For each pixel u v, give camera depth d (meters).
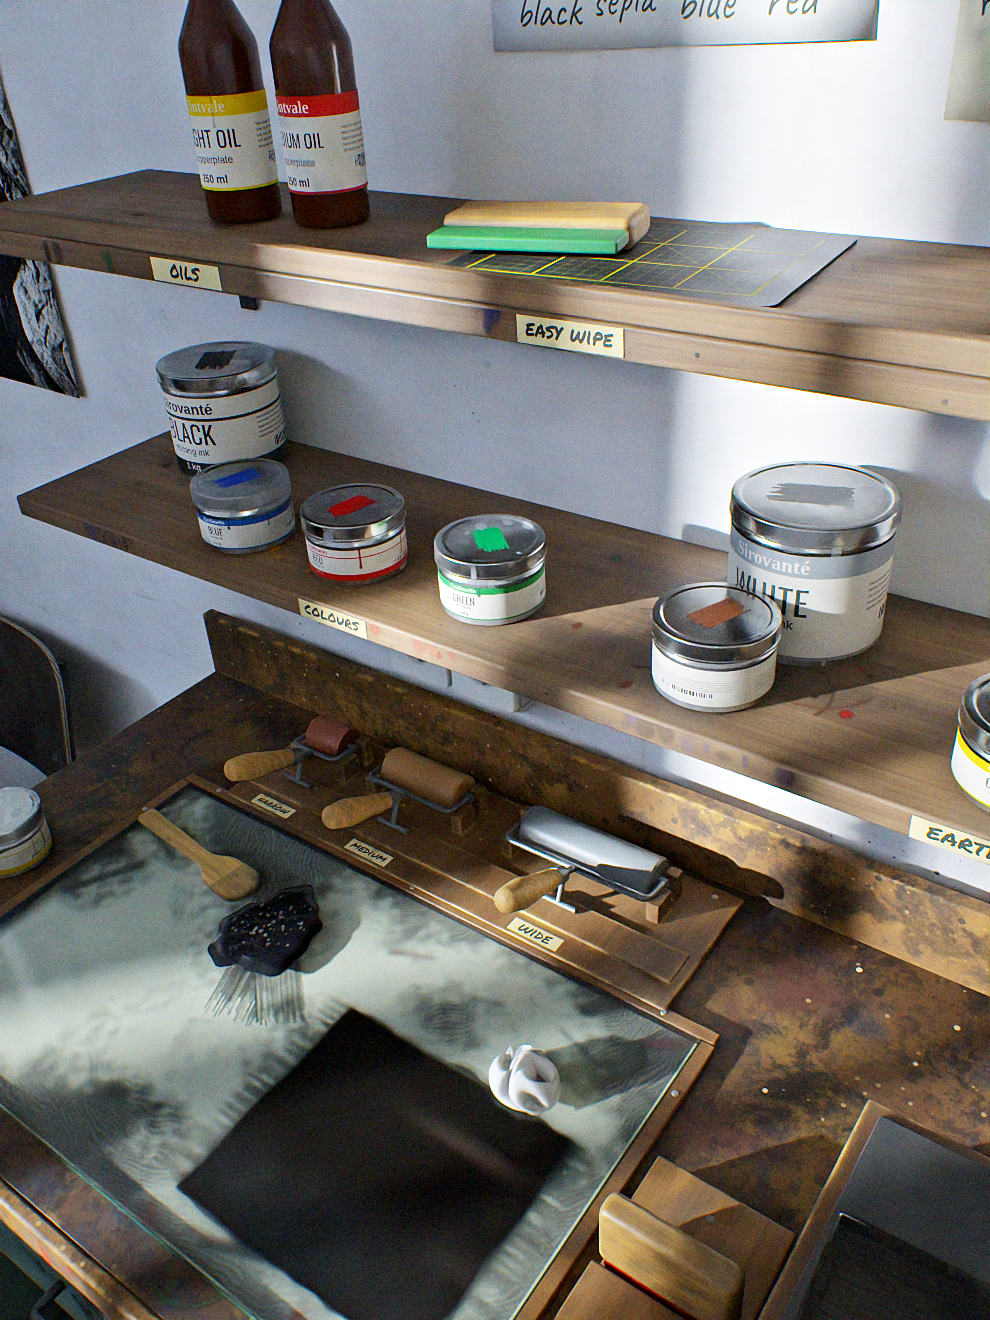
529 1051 0.947
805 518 0.786
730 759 0.762
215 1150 0.909
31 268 1.386
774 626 0.774
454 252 0.818
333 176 0.879
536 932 1.083
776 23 0.763
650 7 0.808
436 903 1.126
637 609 0.912
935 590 0.893
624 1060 0.959
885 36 0.733
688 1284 0.729
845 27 0.741
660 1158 0.855
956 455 0.833
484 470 1.113
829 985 1.025
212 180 0.919
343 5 0.959
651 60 0.828
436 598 0.945
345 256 0.754
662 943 1.058
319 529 0.945
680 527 1.008
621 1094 0.931
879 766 0.732
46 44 1.194
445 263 0.793
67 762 1.749
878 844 1.045
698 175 0.848
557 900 1.101
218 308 1.230
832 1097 0.929
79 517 1.118
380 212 0.945
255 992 1.041
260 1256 0.835
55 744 1.774
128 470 1.210
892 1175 0.766
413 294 0.735
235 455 1.150
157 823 1.237
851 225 0.800
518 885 1.017
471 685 1.214
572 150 0.898
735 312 0.610
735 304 0.614
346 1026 1.004
